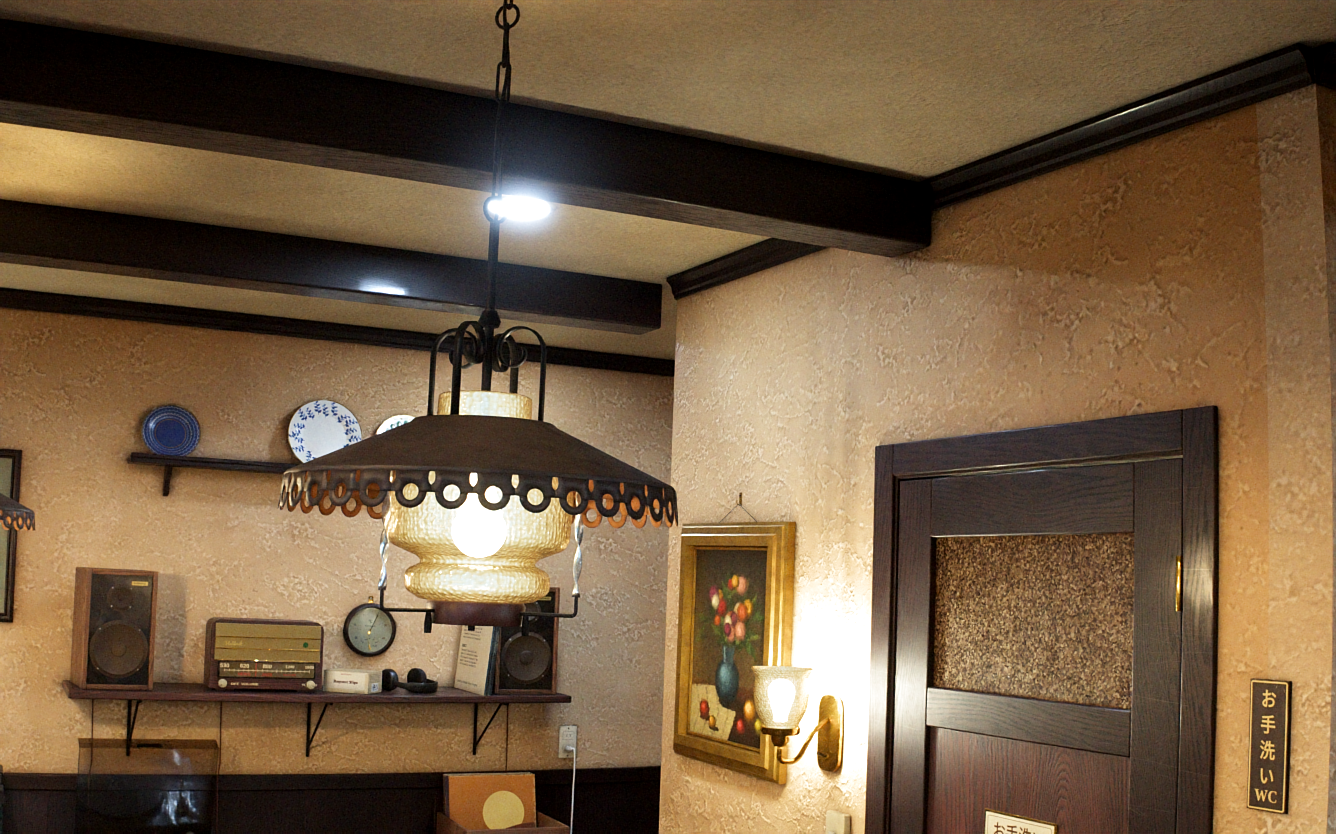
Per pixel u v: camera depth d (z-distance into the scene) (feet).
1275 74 6.782
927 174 9.246
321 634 14.545
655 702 17.251
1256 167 6.944
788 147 8.787
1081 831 7.697
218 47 7.256
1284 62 6.705
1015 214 8.669
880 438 9.786
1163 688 7.221
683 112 8.185
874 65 7.299
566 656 16.764
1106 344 7.859
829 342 10.477
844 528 10.089
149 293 14.233
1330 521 6.370
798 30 6.866
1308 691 6.382
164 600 14.672
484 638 15.334
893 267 9.814
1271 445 6.736
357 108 7.660
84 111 6.987
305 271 11.551
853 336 10.196
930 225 9.462
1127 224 7.774
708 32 6.938
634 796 16.977
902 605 9.374
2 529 13.917
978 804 8.524
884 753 9.337
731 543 11.258
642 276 12.783
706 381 12.175
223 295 14.253
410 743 15.779
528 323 15.400
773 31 6.892
